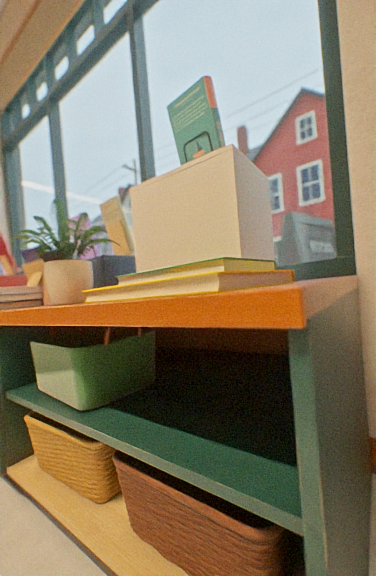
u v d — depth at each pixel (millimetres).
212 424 493
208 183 623
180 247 680
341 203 872
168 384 729
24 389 809
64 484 705
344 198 866
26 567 603
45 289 1157
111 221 968
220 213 609
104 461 610
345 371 426
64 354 610
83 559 608
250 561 352
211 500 592
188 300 297
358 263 782
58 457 688
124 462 509
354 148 772
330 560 251
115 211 935
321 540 242
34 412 800
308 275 946
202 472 367
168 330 1229
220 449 415
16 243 2566
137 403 622
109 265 810
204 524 393
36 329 890
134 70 1419
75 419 570
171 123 818
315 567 246
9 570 600
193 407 572
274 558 352
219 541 382
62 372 633
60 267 638
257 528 345
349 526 361
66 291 645
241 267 387
